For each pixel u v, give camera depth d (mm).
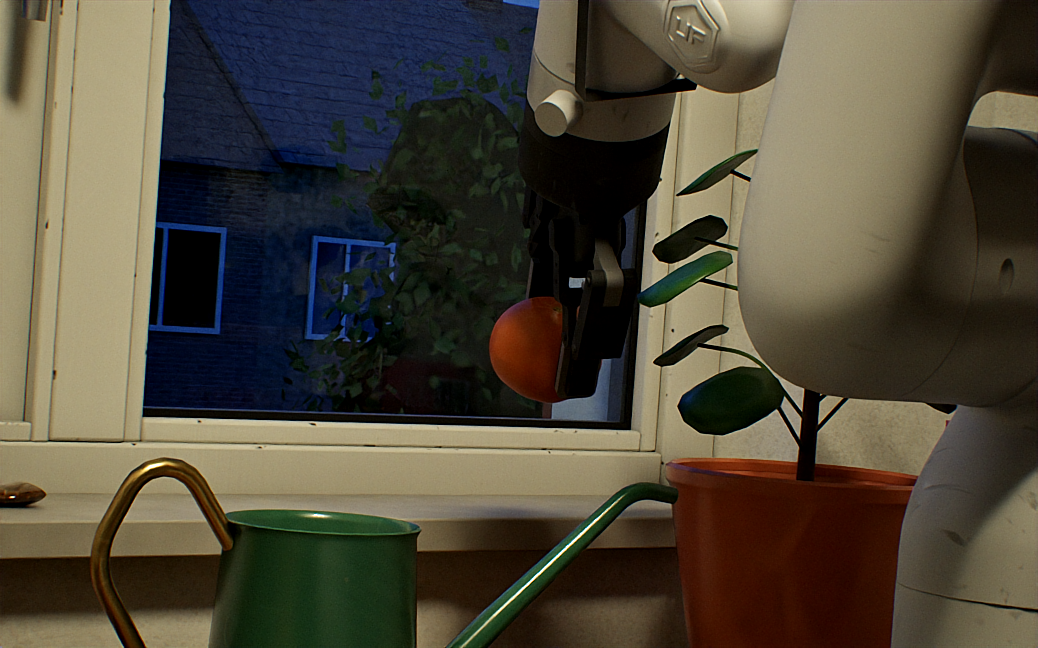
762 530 1248
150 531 1193
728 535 1261
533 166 1103
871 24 666
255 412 1407
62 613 1196
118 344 1319
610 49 1041
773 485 1240
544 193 1104
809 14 696
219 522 1053
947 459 757
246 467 1379
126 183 1316
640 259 1602
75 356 1302
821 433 1555
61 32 1285
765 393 1207
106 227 1310
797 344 696
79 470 1308
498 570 1382
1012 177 696
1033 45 663
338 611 1036
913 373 693
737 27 959
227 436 1379
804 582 1247
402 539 1059
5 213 1286
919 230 664
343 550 1037
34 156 1295
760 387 1211
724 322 1629
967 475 740
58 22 1285
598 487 1561
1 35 1278
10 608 1177
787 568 1247
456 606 1363
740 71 971
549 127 1061
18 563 1178
